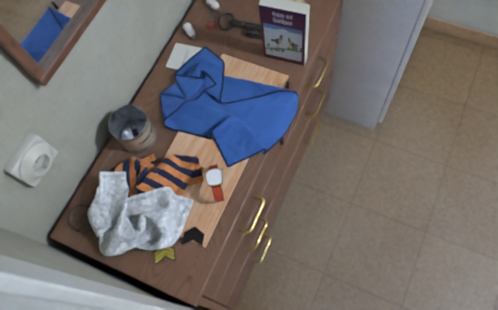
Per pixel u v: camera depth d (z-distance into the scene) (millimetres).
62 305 298
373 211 1757
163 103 1071
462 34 2014
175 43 1151
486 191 1759
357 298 1636
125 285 863
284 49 1062
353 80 1624
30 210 907
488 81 1948
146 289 1102
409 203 1761
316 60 1181
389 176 1809
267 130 1033
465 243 1687
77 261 914
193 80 1079
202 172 997
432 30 2070
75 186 1024
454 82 1957
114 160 1033
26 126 812
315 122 1564
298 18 943
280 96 1065
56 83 843
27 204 892
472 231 1703
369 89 1633
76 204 997
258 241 1196
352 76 1604
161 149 1036
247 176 996
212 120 1048
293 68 1099
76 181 1020
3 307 215
